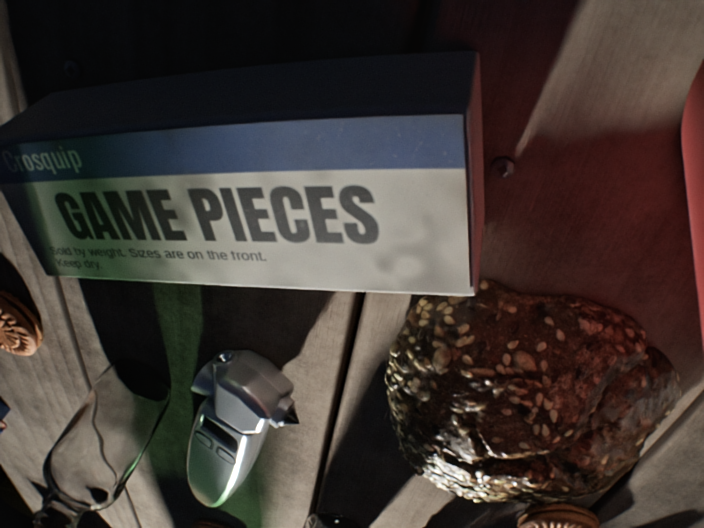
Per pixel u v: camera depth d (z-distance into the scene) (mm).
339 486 313
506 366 184
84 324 272
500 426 188
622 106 146
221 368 235
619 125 149
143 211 156
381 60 148
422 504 305
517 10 137
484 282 190
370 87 132
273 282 162
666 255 171
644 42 133
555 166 162
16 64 182
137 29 165
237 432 246
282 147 132
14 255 252
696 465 233
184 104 144
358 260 149
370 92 129
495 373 185
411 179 130
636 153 153
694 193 111
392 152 127
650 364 188
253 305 231
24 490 486
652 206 162
